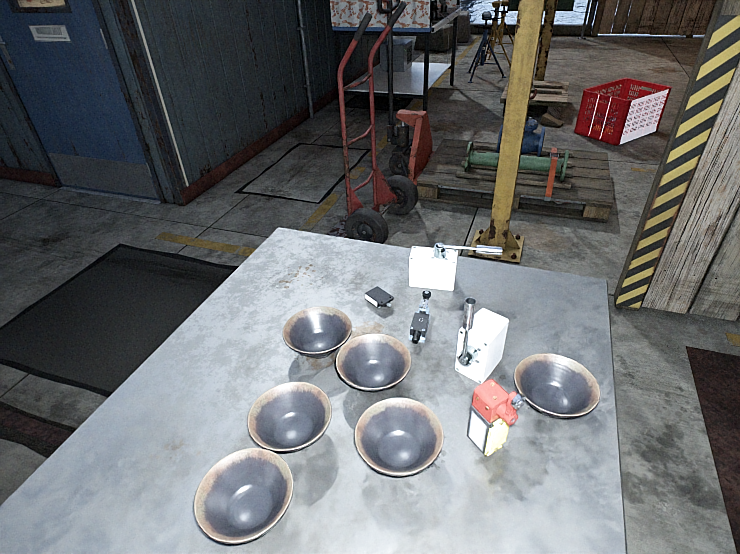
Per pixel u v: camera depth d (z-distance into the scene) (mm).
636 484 1507
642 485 1503
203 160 3352
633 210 2936
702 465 1550
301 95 4516
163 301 2378
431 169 3217
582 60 6221
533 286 978
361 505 617
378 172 2856
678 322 2105
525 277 1004
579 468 647
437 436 642
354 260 1083
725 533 1376
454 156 3385
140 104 2853
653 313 2160
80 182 3472
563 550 563
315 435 657
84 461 687
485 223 2880
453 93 5207
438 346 847
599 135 3890
